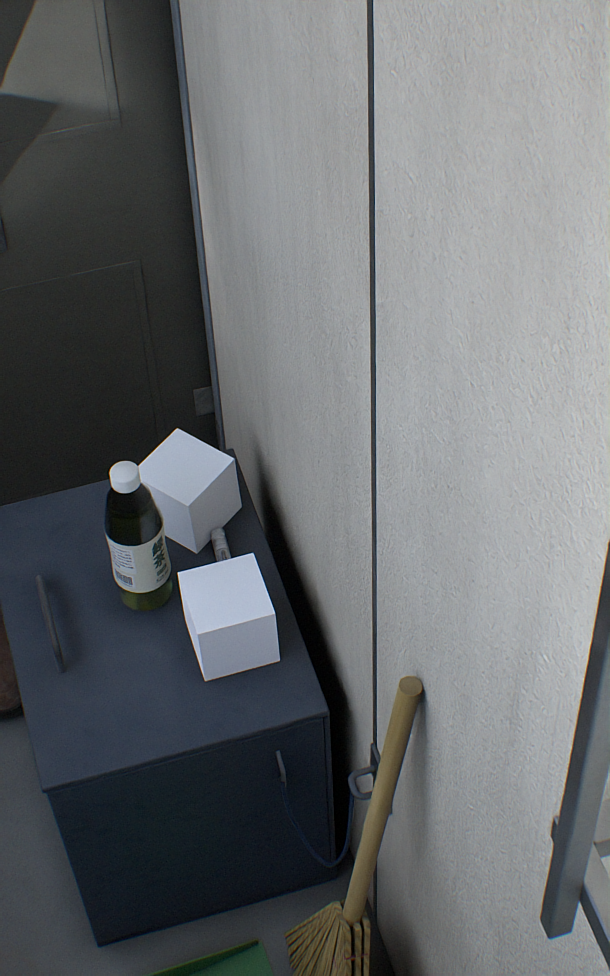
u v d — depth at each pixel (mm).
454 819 1397
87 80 1888
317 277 1409
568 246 789
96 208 2033
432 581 1260
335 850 2016
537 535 958
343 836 2119
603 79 693
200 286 2181
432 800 1474
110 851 1850
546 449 902
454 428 1085
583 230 763
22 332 2151
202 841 1896
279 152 1438
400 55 989
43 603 1835
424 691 1391
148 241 2097
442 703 1332
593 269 764
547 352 860
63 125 1925
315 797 1898
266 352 1784
